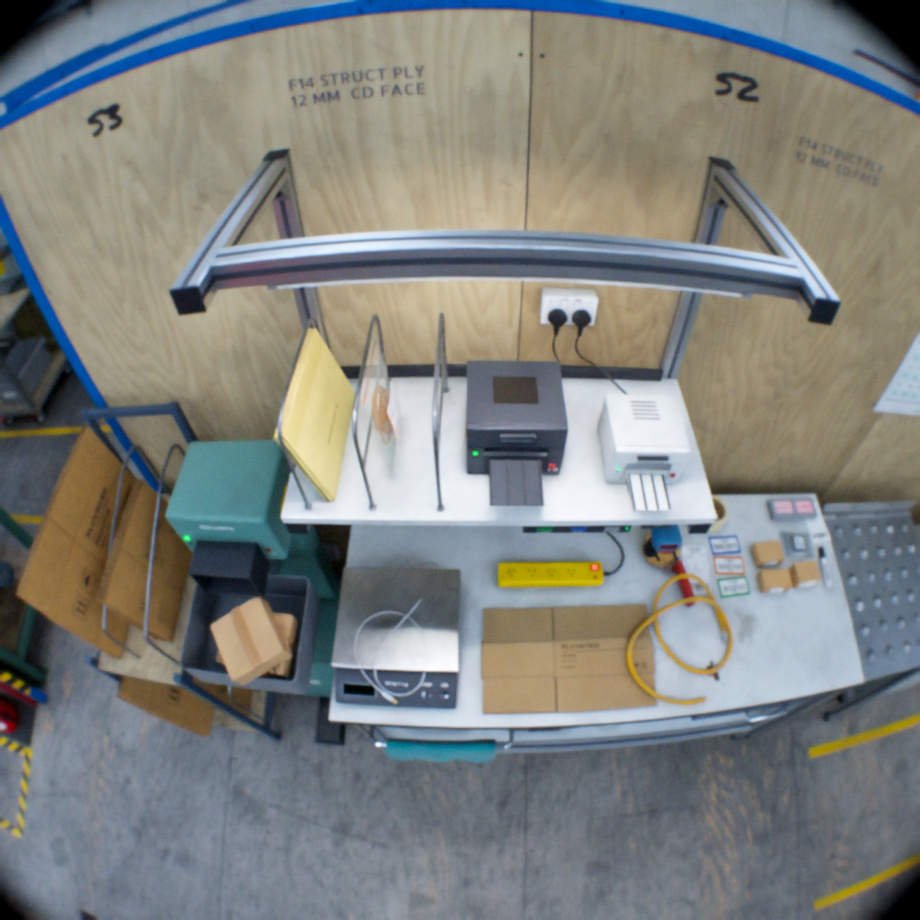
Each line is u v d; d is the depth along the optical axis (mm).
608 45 695
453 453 1067
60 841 1621
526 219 1011
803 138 764
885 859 1426
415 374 1182
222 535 1192
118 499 1325
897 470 1600
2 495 2806
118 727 2012
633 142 849
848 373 1257
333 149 886
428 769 1967
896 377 1236
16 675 2106
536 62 738
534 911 1591
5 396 2979
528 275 612
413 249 578
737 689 1247
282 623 1277
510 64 744
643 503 949
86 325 1199
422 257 587
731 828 1707
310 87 777
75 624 1208
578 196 957
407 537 1560
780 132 768
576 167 906
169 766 1928
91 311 1163
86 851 1620
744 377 1313
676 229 993
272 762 1974
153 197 931
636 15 636
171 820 1780
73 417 3178
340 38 700
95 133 779
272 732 1959
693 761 1909
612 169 901
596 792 1876
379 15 668
